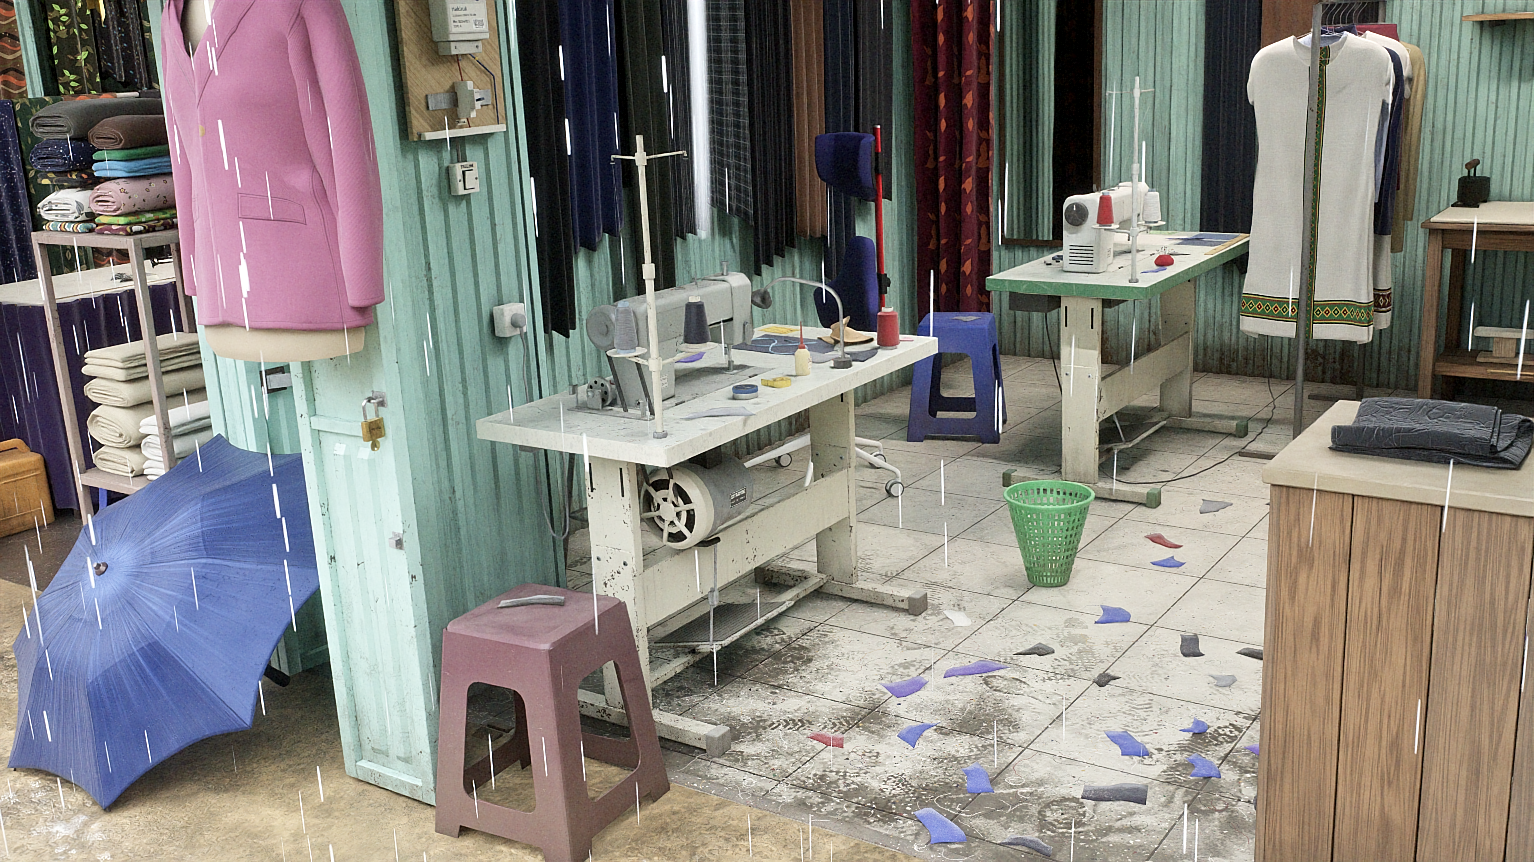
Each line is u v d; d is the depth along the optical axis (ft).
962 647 12.810
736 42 17.014
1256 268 17.412
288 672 12.784
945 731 11.311
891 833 9.924
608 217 15.603
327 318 9.075
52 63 19.832
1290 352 21.260
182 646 10.717
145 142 12.398
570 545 15.888
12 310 17.124
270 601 10.924
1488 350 19.428
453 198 11.523
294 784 10.994
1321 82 16.490
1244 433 18.582
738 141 17.319
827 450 13.681
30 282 18.547
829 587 14.034
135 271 12.162
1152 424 17.782
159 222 12.520
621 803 10.135
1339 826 8.444
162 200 12.509
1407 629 7.950
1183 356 18.554
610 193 15.530
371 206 8.959
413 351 11.347
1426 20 19.213
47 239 12.784
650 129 15.843
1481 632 7.739
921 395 19.025
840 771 10.784
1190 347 18.720
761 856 9.726
